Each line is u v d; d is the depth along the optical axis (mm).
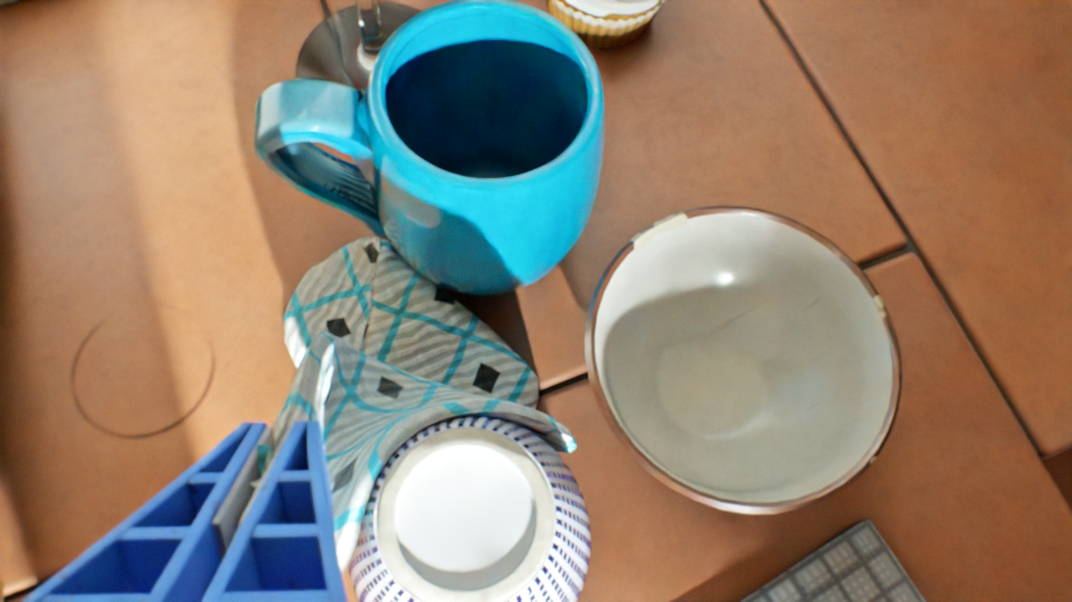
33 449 328
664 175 393
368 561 216
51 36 401
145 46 402
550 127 349
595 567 325
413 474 217
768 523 336
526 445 222
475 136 368
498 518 214
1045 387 365
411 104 329
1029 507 345
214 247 365
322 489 118
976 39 437
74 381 339
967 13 443
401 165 267
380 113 270
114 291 355
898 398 301
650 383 347
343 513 216
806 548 333
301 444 133
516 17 292
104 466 328
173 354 346
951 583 331
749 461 329
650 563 327
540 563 210
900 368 306
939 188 400
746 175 396
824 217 390
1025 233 394
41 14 406
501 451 219
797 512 338
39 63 395
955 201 398
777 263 341
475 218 275
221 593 99
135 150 381
